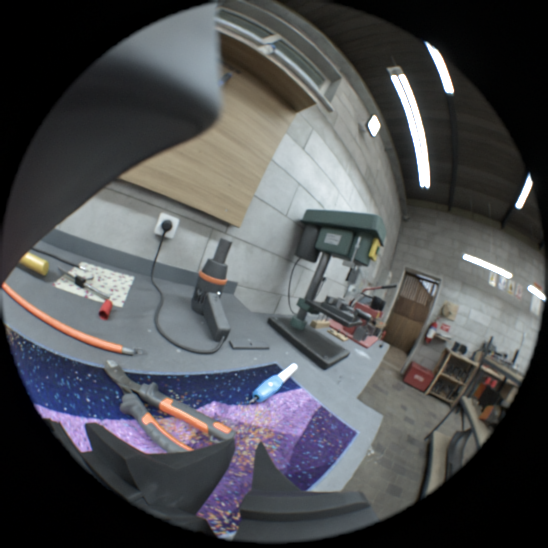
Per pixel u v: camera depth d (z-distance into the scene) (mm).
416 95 568
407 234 2651
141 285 375
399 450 459
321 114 689
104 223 321
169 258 504
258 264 756
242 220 601
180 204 474
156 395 113
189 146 389
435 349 1711
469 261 1497
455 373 1083
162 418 101
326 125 741
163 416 104
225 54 228
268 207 696
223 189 517
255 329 453
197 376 197
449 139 764
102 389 78
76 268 217
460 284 1613
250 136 496
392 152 1363
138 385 115
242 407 173
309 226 768
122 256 384
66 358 62
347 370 510
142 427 68
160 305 329
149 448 55
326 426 165
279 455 105
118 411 71
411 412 961
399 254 2735
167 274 503
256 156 543
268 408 185
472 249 1450
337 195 981
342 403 229
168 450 59
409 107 415
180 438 88
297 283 975
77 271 212
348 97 773
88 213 269
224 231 607
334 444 128
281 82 387
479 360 841
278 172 666
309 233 760
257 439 125
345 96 753
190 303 433
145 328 234
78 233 258
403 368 2062
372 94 977
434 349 1727
